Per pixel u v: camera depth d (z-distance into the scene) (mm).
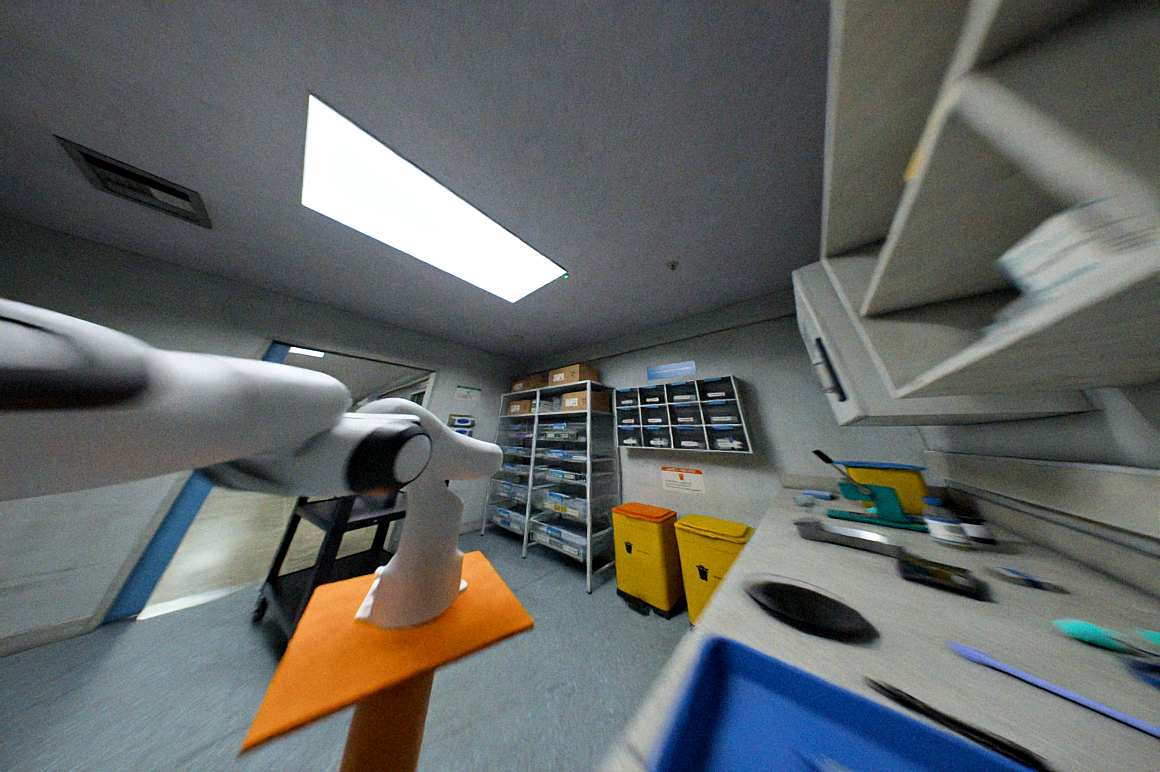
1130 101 155
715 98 796
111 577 1259
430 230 1329
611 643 1197
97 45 713
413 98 811
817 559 571
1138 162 146
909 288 499
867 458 1291
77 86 800
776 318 1761
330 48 709
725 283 1736
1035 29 186
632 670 1060
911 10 301
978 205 323
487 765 746
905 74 353
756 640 336
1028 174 285
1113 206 153
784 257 1478
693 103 809
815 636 345
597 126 874
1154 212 139
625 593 1535
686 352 2125
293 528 1500
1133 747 225
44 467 109
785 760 209
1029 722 243
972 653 312
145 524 1356
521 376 3540
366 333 2323
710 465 1739
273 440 200
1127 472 402
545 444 2883
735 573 504
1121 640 350
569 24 659
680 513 1763
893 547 588
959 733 233
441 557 484
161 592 1498
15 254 1295
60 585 1175
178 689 944
